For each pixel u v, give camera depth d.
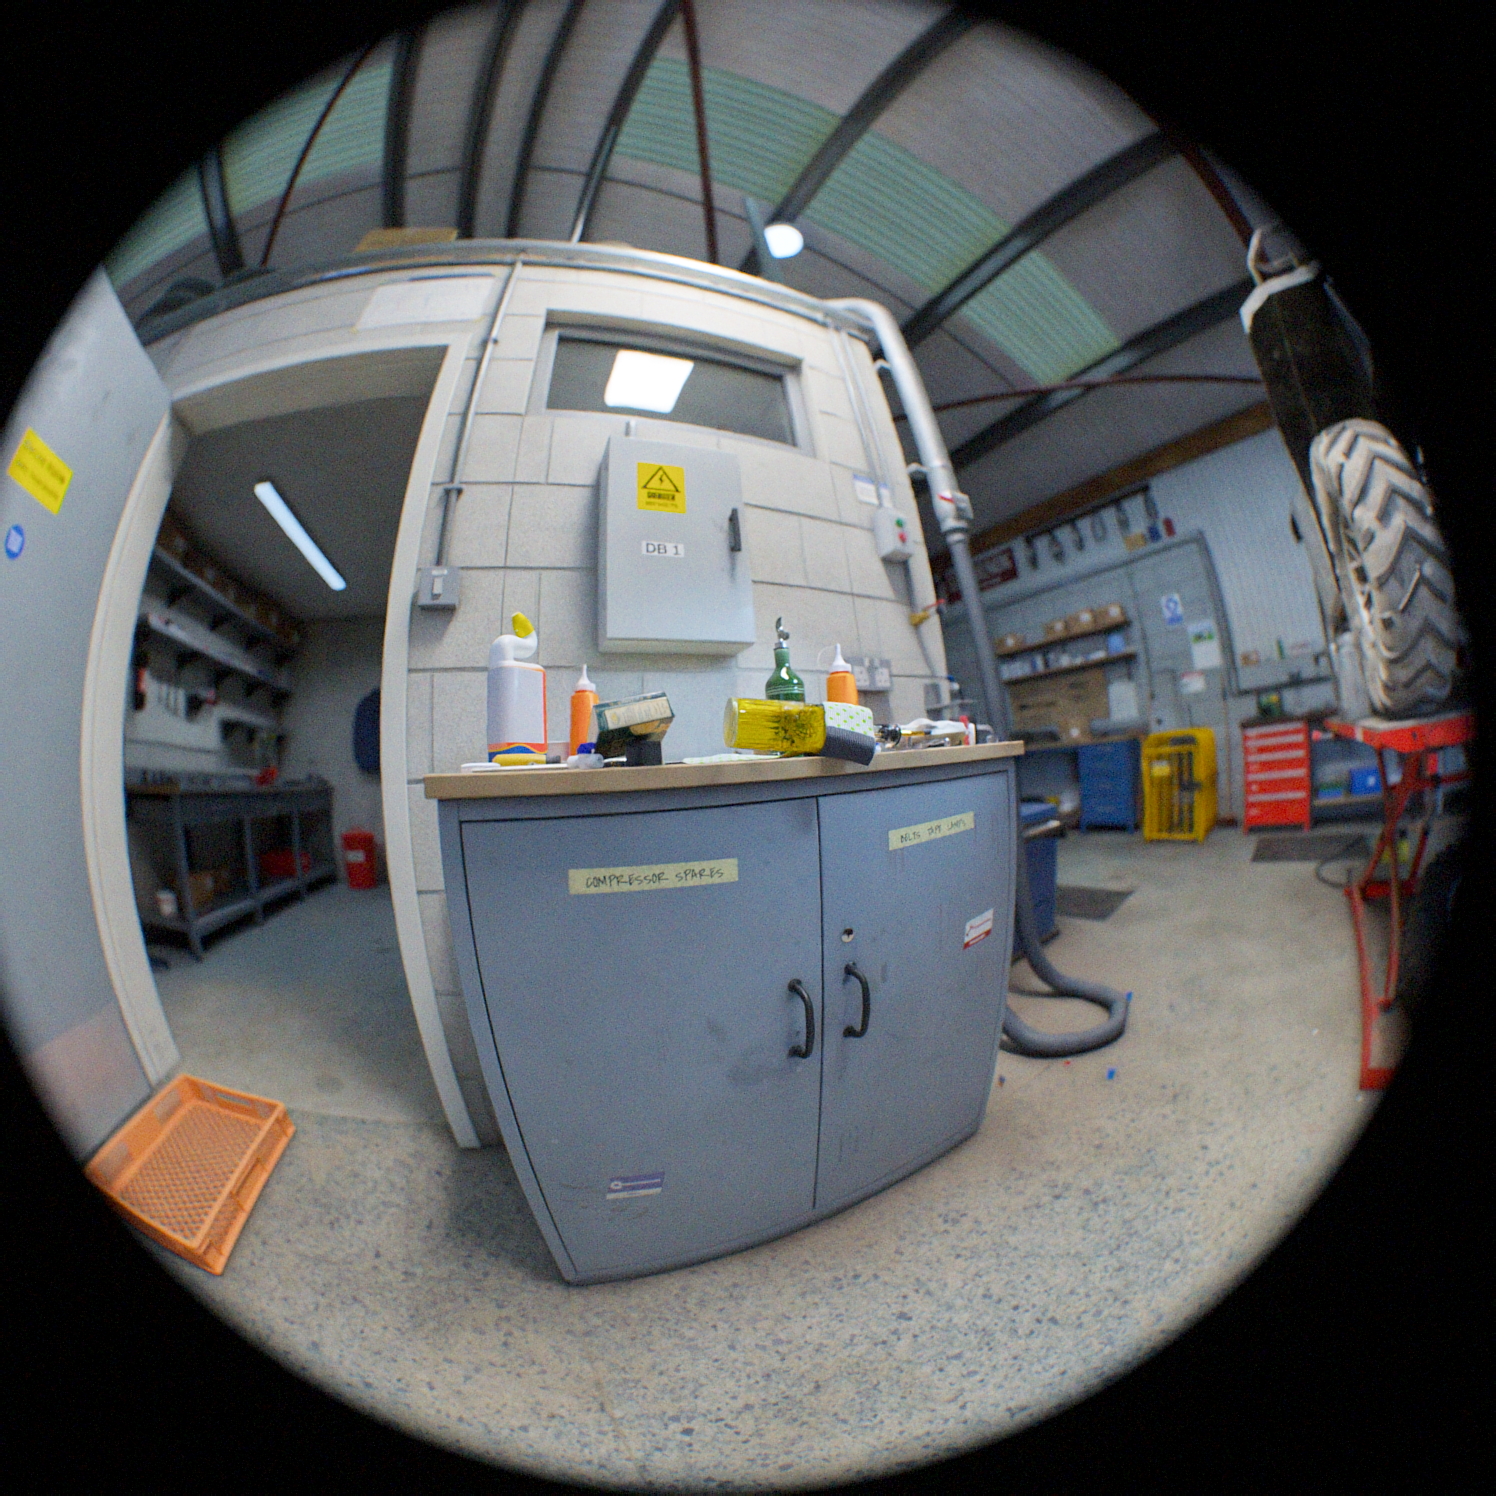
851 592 1.294
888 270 2.395
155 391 0.431
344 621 3.734
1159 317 1.545
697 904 0.557
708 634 1.003
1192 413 2.179
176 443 0.661
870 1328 0.275
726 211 2.094
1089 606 3.968
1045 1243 0.327
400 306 0.872
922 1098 0.662
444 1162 0.682
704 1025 0.541
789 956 0.592
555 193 1.922
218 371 0.621
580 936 0.504
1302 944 0.638
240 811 1.953
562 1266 0.399
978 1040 0.721
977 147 1.003
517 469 0.992
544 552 1.002
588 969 0.502
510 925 0.477
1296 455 0.441
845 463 1.358
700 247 2.511
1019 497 4.536
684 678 1.092
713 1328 0.319
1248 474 1.930
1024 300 2.181
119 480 0.433
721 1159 0.522
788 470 1.270
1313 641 1.592
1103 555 3.839
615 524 0.953
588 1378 0.185
